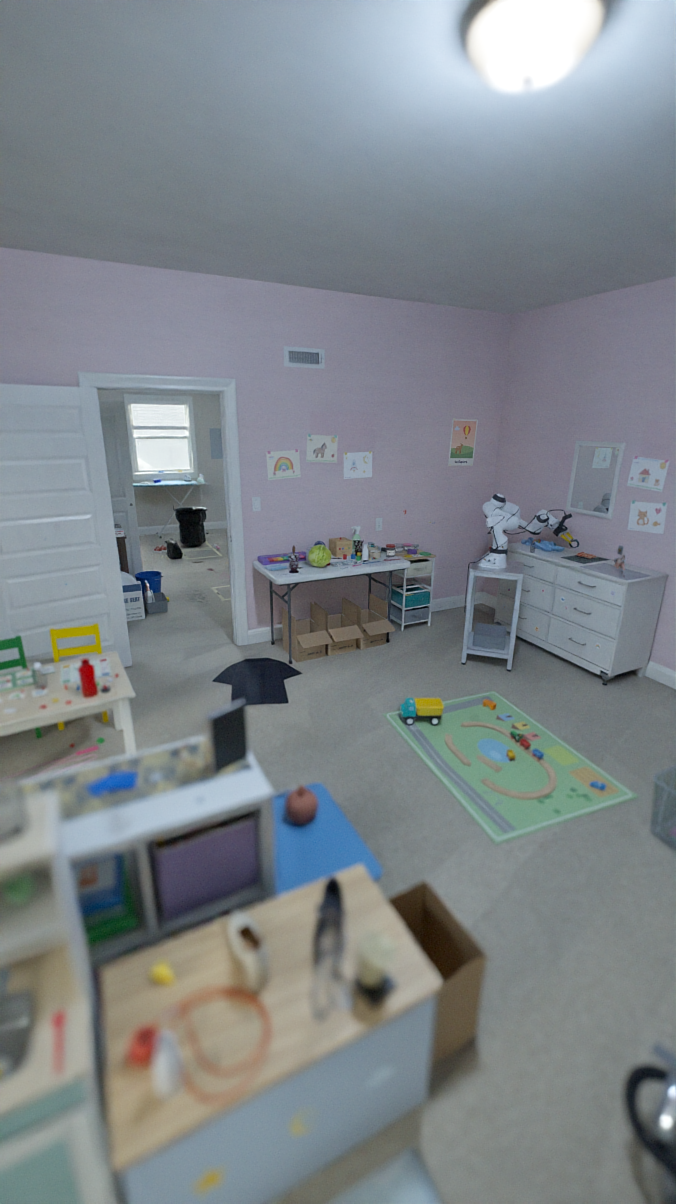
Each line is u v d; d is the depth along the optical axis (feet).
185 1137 3.547
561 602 13.507
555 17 3.863
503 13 3.913
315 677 12.919
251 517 13.785
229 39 4.458
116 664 9.811
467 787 9.060
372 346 13.908
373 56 4.644
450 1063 5.174
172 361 11.880
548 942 6.393
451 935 5.532
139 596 16.307
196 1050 3.877
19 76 4.976
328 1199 4.261
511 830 8.115
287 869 6.239
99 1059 4.330
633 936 6.481
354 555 14.344
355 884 5.304
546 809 8.566
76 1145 3.716
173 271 11.379
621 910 6.826
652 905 6.902
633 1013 5.633
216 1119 3.636
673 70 4.779
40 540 11.311
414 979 4.407
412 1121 4.742
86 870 5.381
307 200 7.699
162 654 14.076
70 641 12.243
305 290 12.728
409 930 5.961
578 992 5.835
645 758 9.940
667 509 12.211
